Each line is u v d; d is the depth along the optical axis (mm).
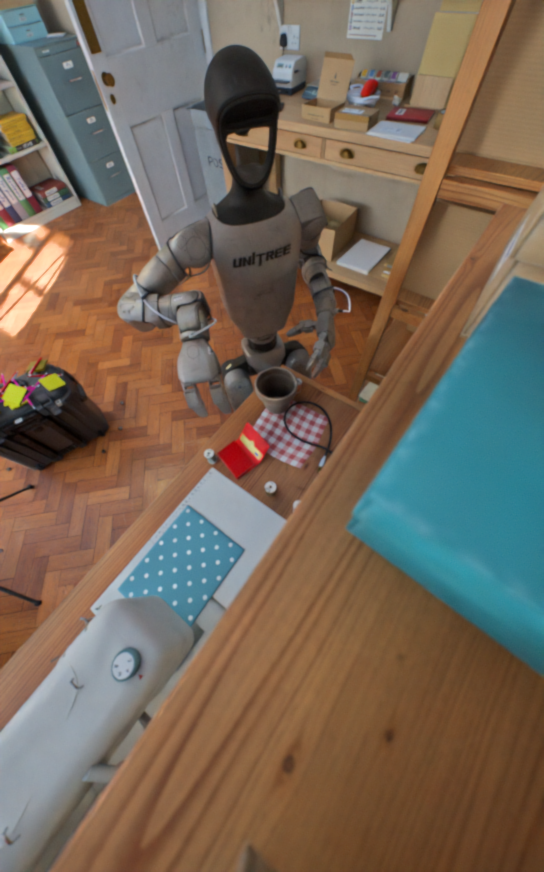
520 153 593
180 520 576
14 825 243
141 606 355
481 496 95
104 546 1363
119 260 2534
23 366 1964
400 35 1426
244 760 120
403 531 101
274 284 659
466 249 757
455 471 100
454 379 119
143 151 1985
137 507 1447
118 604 327
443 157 594
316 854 107
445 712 124
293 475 696
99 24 1527
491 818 109
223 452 722
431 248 805
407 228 725
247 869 74
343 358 1856
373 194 1989
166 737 124
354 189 2035
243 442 737
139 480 1517
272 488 648
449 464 101
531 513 92
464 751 118
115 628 309
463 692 127
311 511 168
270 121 447
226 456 717
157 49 1754
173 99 1954
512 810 110
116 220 2889
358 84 1489
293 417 776
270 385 771
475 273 266
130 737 425
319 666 133
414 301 902
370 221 2126
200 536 559
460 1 1185
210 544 551
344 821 110
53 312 2233
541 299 139
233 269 604
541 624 85
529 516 91
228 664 135
